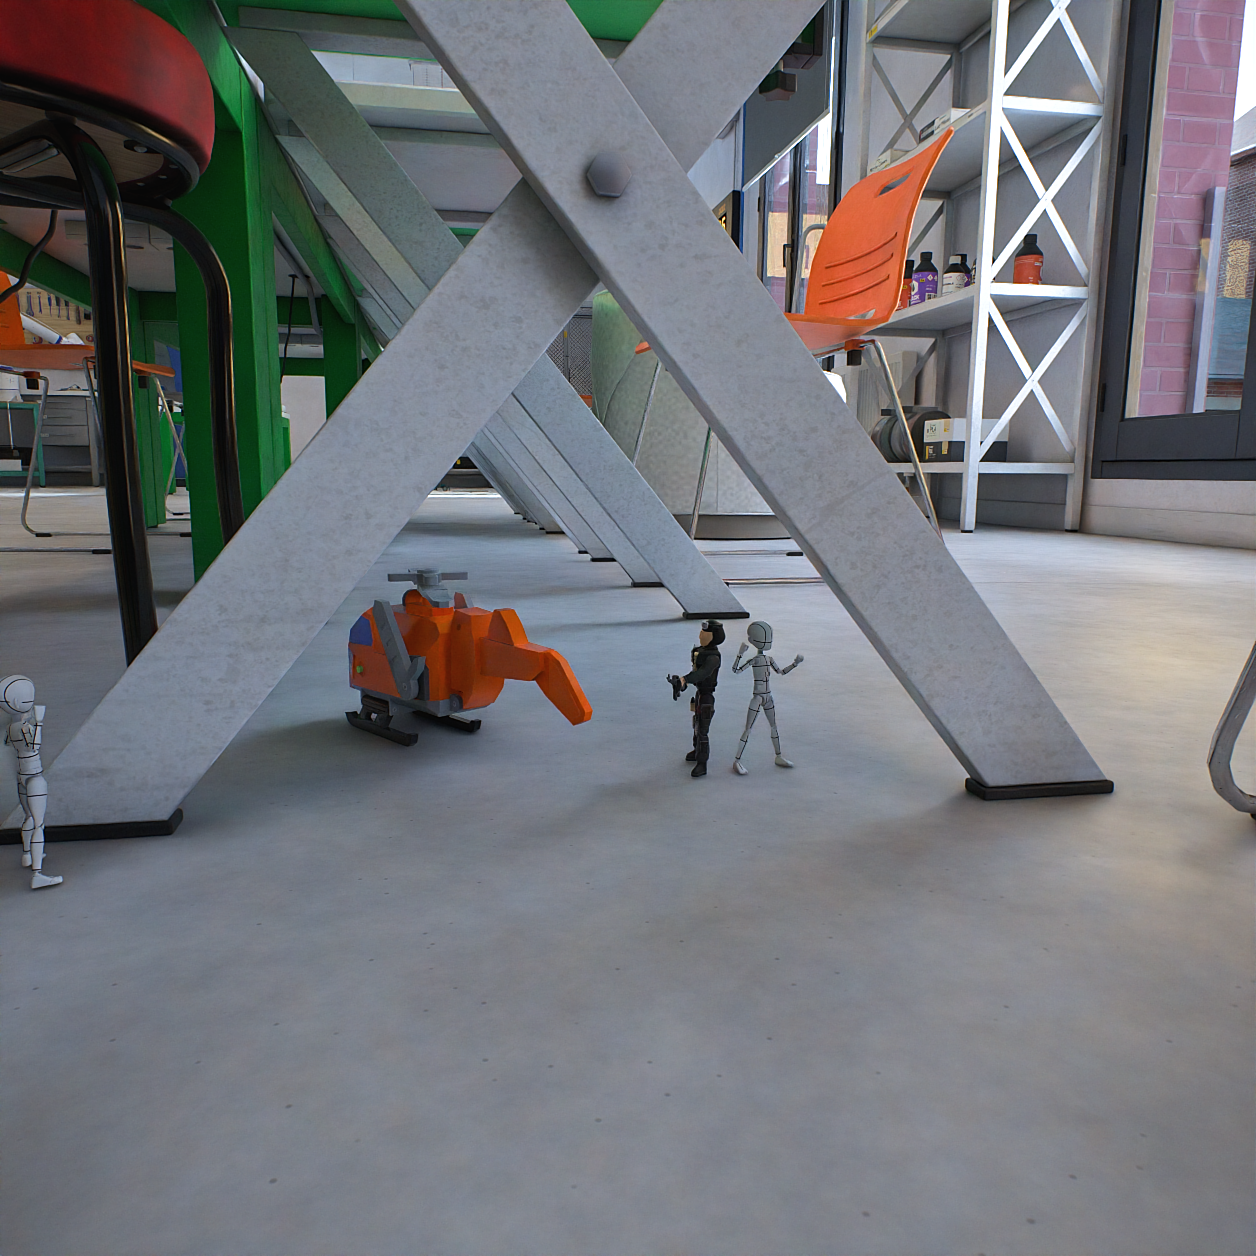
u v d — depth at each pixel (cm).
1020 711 57.3
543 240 50.2
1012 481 363.4
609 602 143.7
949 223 397.0
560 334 1043.2
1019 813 55.8
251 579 50.2
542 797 57.9
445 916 42.4
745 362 50.9
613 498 123.3
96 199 52.6
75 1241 24.5
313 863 48.0
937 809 56.4
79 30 53.6
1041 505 344.9
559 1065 31.9
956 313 361.1
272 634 50.8
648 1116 29.4
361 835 51.7
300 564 50.5
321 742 69.2
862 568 54.0
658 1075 31.4
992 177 298.0
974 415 309.3
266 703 80.5
